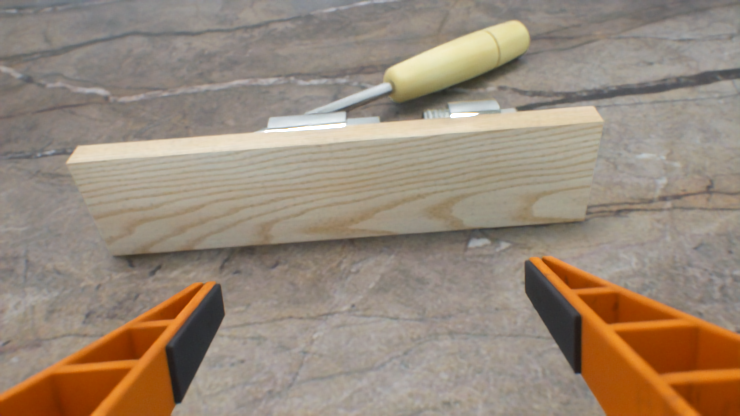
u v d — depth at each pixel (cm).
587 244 26.3
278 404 21.4
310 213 26.5
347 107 33.1
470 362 22.2
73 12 51.5
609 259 25.6
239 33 45.9
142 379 7.3
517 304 24.1
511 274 25.3
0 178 33.4
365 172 25.2
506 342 22.7
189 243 27.4
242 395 21.8
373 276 25.8
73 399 7.6
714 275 24.5
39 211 30.9
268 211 26.3
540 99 35.6
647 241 26.2
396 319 23.9
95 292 26.2
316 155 24.5
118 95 39.7
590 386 7.9
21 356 23.9
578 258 25.7
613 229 26.9
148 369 7.5
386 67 40.1
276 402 21.5
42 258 28.2
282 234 27.2
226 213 26.3
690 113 33.4
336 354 22.8
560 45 40.7
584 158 25.1
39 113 38.6
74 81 41.7
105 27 48.6
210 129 35.7
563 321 8.6
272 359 22.9
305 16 47.5
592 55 39.3
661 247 25.9
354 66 40.5
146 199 25.7
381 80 38.8
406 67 34.3
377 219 26.8
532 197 26.3
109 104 38.9
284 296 25.3
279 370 22.5
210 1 51.3
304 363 22.6
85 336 24.4
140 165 24.6
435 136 24.1
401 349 22.8
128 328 8.8
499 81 37.6
